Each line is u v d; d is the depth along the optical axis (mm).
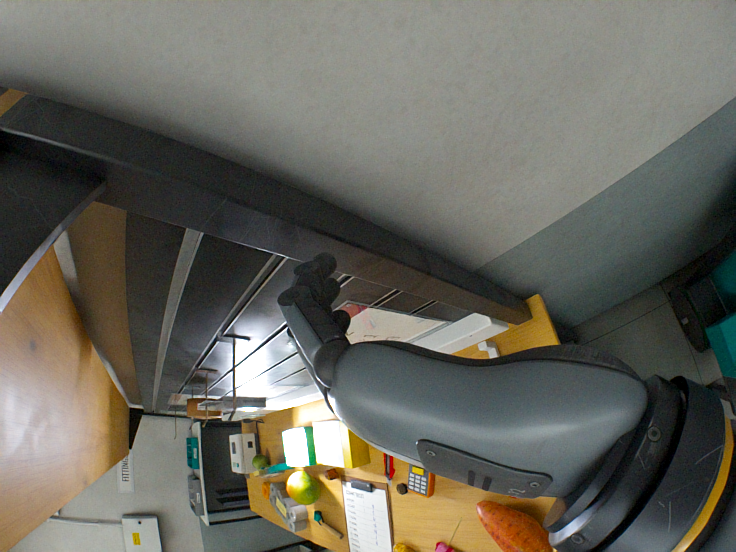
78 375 287
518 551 318
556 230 349
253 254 222
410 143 204
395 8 112
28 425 120
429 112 181
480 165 233
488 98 172
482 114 185
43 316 163
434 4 111
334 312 190
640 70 131
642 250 482
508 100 173
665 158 225
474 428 60
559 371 53
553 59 139
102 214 188
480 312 407
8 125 55
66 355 234
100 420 434
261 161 195
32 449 119
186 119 147
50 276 171
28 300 131
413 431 71
